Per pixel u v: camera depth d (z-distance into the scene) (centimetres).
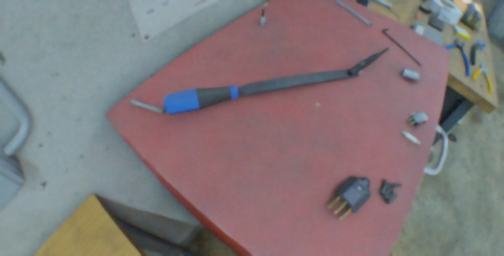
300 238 24.6
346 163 29.6
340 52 41.9
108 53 31.0
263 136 31.9
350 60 40.7
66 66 26.2
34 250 33.2
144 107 34.3
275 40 43.5
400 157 29.9
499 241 100.9
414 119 32.3
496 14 220.0
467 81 53.8
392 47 43.7
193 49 42.2
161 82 37.6
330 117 33.6
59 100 27.7
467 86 53.1
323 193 27.5
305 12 49.8
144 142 31.3
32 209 30.3
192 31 42.6
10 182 20.7
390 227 24.7
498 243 100.3
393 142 31.2
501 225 106.7
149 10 32.5
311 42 43.3
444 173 132.2
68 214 38.6
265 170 29.2
